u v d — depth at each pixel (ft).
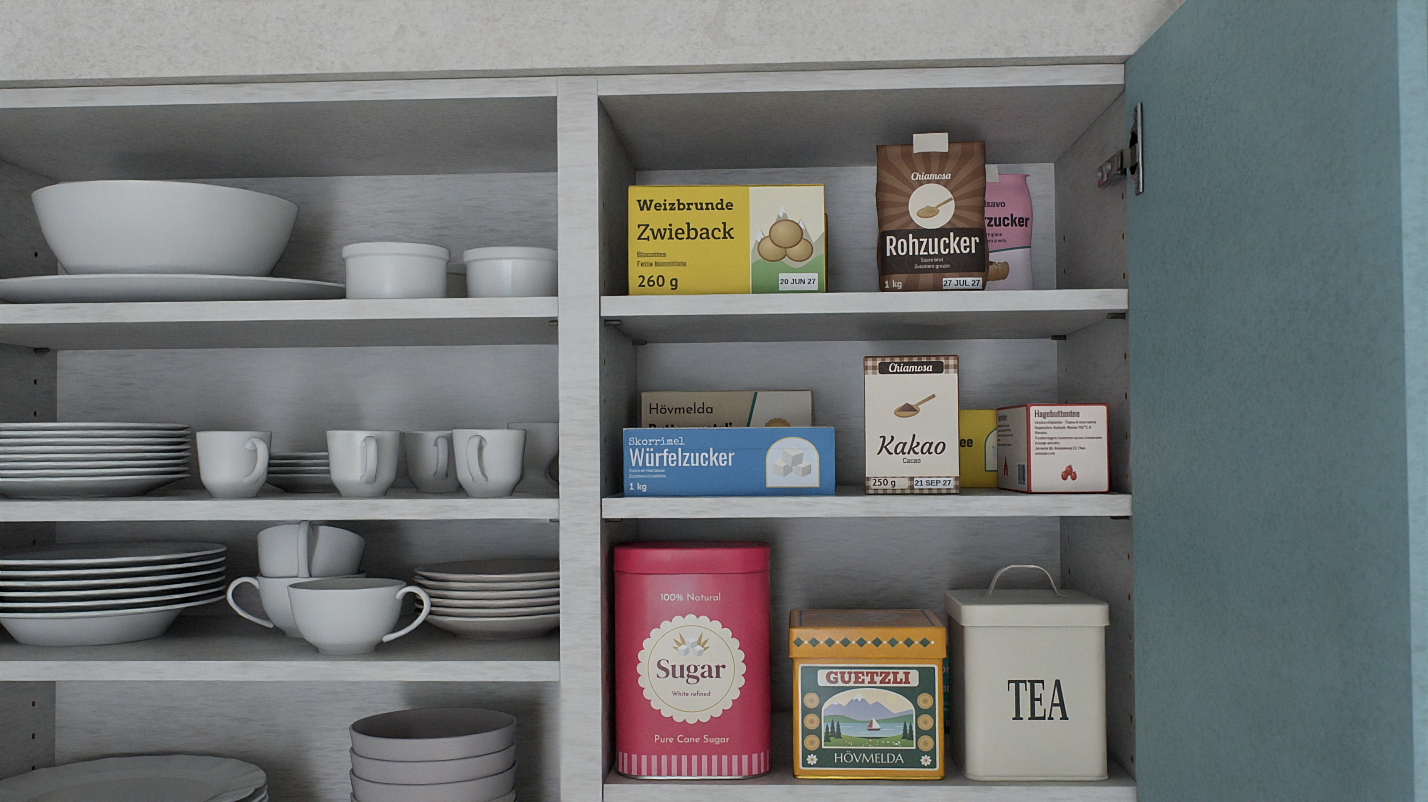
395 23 3.575
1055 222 4.516
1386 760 2.092
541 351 4.603
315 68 3.583
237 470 3.783
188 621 4.473
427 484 4.162
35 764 4.530
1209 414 2.885
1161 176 3.205
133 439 3.880
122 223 3.837
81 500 3.719
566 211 3.604
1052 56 3.483
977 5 3.496
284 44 3.589
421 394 4.621
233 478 3.782
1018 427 3.734
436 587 3.953
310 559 4.008
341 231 4.651
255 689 4.623
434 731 4.295
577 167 3.605
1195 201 2.963
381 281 3.719
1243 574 2.694
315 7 3.587
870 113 3.830
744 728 3.609
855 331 4.165
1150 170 3.292
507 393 4.606
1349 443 2.212
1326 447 2.300
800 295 3.578
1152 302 3.285
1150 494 3.316
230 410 4.654
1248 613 2.668
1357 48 2.170
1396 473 2.052
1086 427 3.624
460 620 3.886
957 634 3.727
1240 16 2.683
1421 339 2.021
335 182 4.657
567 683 3.569
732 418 4.228
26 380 4.497
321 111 3.758
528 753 4.569
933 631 3.582
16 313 3.689
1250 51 2.631
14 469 3.794
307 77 3.621
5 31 3.630
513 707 4.575
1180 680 3.096
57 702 4.658
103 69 3.613
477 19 3.564
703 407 4.239
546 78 3.616
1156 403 3.260
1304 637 2.399
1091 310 3.561
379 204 4.647
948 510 3.542
